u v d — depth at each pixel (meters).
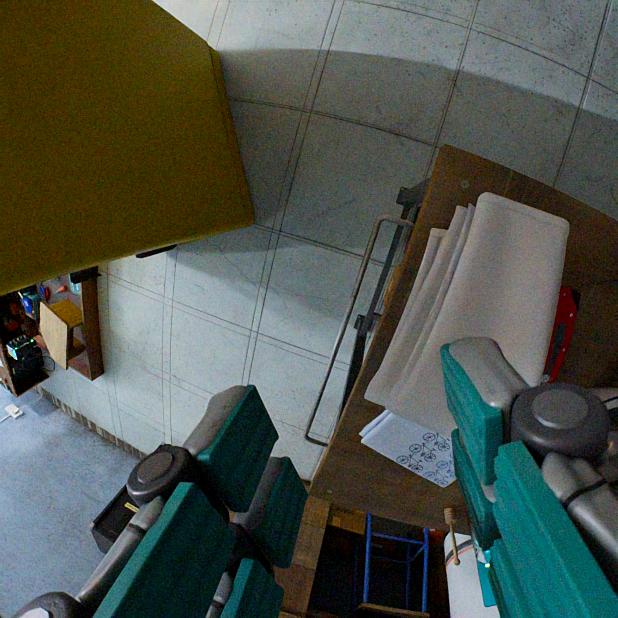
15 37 0.303
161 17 0.663
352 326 1.296
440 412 0.206
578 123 0.834
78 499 1.564
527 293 0.222
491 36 0.803
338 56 0.942
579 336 0.324
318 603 1.458
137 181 0.607
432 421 0.206
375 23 0.871
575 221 0.283
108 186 0.526
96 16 0.452
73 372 1.898
